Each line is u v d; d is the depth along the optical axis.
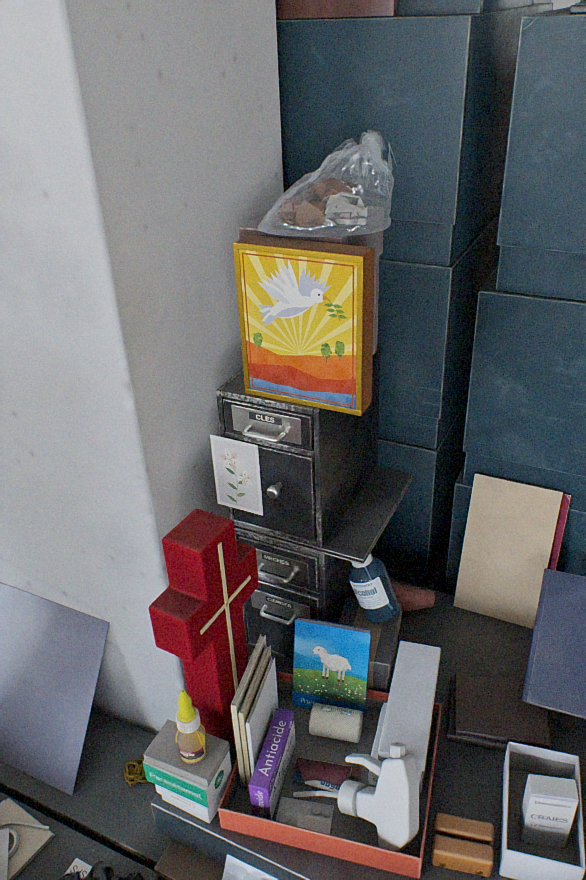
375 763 0.756
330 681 0.881
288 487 0.817
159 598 0.740
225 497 0.866
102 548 0.895
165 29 0.676
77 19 0.578
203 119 0.759
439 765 0.835
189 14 0.704
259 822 0.754
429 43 0.824
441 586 1.310
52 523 0.916
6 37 0.596
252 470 0.825
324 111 0.915
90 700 0.973
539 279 0.835
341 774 0.818
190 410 0.851
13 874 0.880
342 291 0.674
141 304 0.726
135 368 0.738
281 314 0.716
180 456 0.852
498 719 0.861
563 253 0.810
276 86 0.883
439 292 0.964
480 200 1.030
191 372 0.837
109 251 0.667
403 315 1.003
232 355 0.917
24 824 0.931
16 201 0.679
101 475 0.825
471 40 0.813
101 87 0.617
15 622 1.030
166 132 0.708
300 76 0.906
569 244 0.798
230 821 0.768
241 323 0.741
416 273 0.965
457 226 0.942
